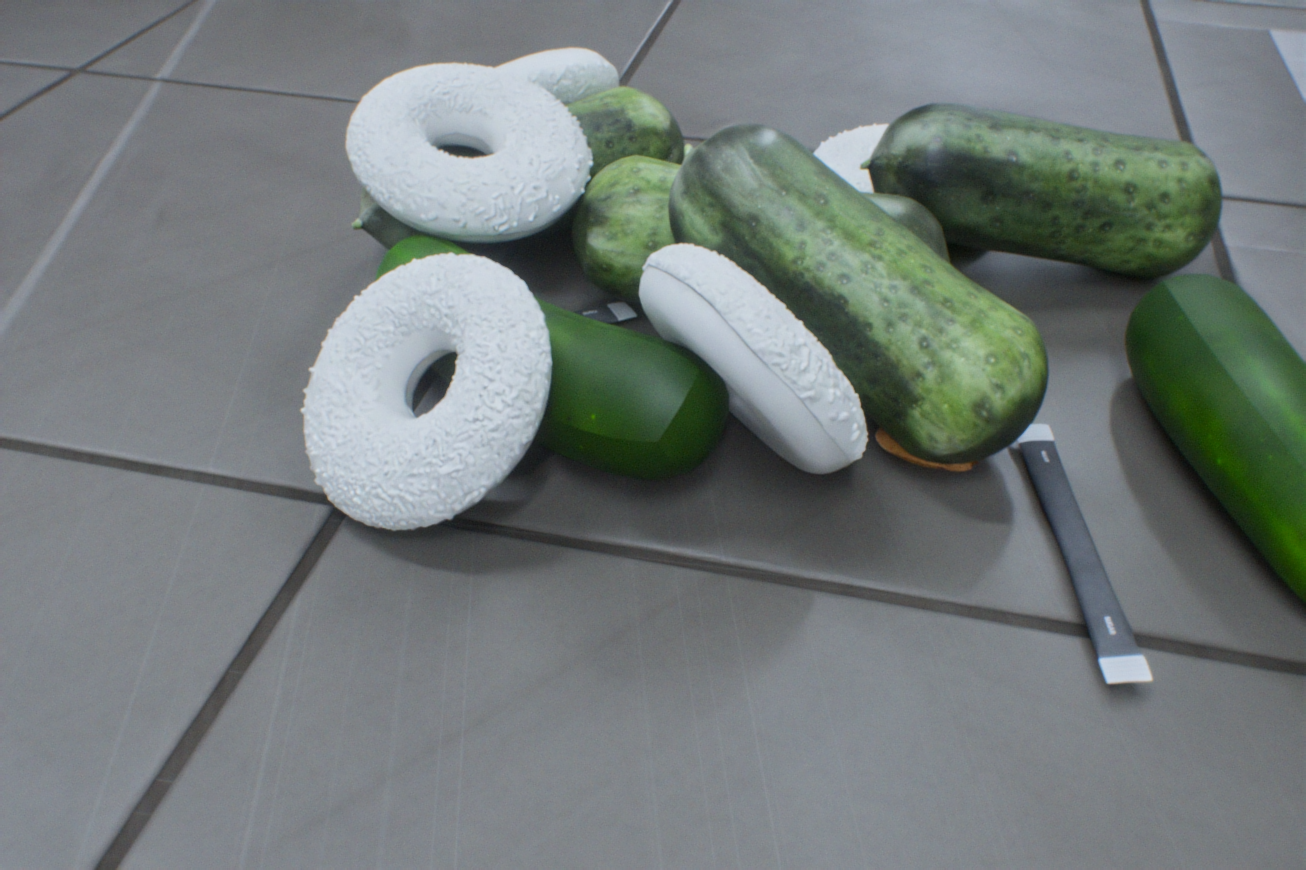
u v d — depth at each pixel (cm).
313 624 33.4
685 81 65.5
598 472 38.8
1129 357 41.3
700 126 60.7
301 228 51.6
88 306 46.4
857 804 29.0
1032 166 44.6
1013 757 30.1
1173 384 37.9
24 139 58.4
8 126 59.6
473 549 35.9
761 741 30.4
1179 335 38.5
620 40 70.4
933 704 31.4
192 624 33.3
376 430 35.5
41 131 59.2
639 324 45.9
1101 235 45.8
